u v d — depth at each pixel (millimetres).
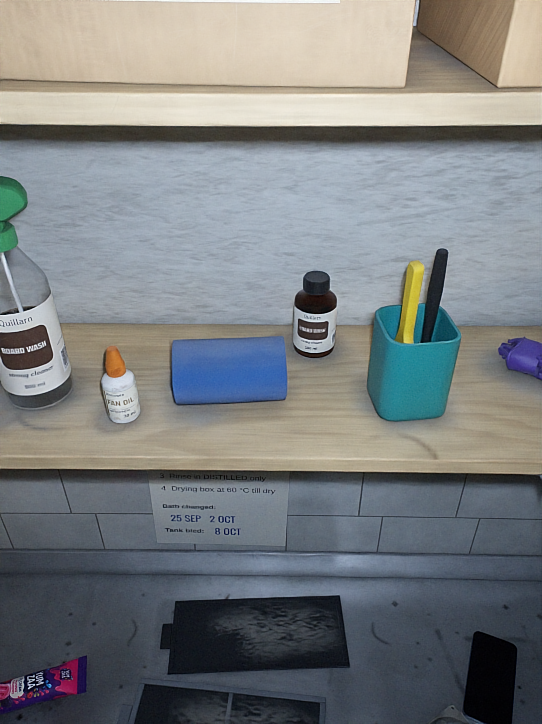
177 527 960
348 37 335
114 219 664
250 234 672
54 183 642
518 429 584
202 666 899
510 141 609
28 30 348
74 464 563
